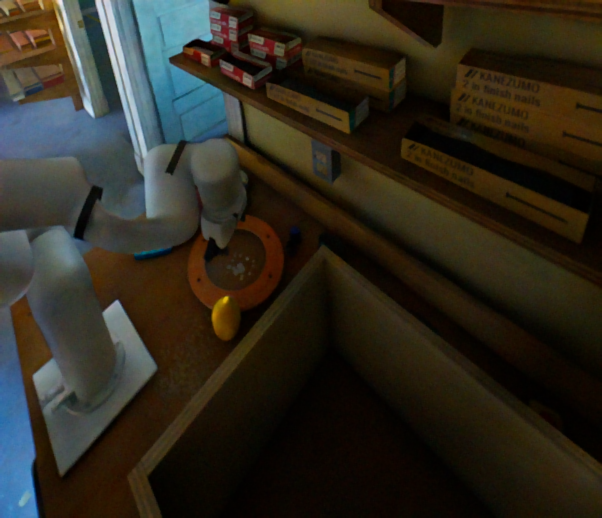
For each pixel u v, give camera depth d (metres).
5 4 3.307
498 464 0.453
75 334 0.601
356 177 0.864
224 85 0.806
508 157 0.439
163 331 0.754
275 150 1.108
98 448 0.597
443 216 0.706
